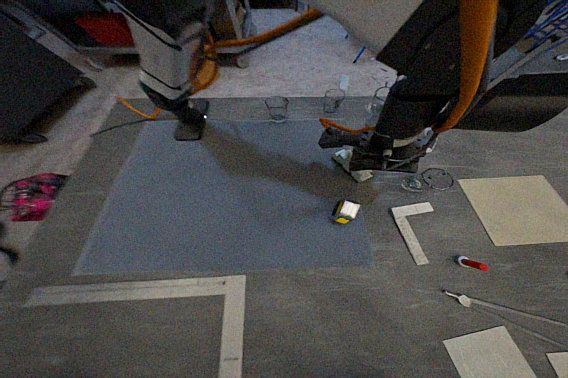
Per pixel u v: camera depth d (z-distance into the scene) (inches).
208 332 10.03
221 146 15.84
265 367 9.38
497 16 2.87
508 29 3.09
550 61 3.95
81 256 11.67
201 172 14.61
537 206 13.50
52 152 55.22
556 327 10.23
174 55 7.63
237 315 10.30
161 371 9.29
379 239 12.39
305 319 10.32
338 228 12.60
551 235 12.52
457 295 10.79
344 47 83.53
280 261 11.60
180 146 15.81
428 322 10.30
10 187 49.72
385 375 9.27
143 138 16.20
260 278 11.26
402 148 8.33
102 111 63.45
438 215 13.20
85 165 14.99
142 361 9.46
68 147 56.13
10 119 49.64
